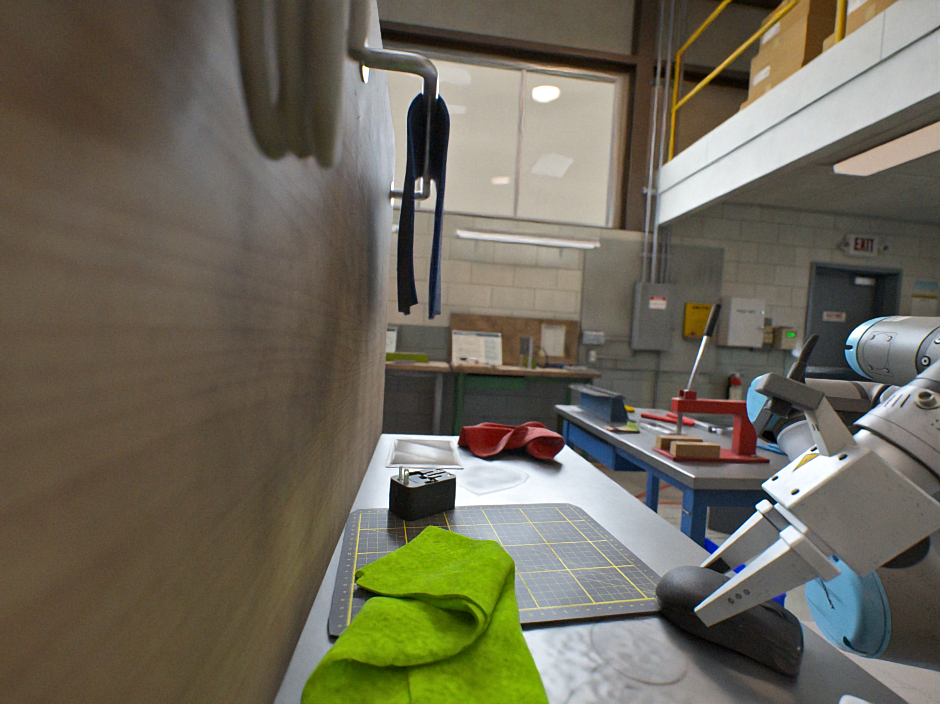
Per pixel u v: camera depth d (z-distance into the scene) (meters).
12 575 0.077
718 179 3.064
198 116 0.130
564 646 0.296
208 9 0.132
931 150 2.680
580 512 0.527
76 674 0.093
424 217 3.657
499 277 3.756
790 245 4.065
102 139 0.092
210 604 0.154
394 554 0.388
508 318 3.742
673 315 3.787
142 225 0.107
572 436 1.991
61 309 0.084
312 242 0.268
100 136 0.092
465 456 0.761
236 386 0.167
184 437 0.131
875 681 0.280
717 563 0.356
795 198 3.793
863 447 0.288
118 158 0.097
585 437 1.838
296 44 0.102
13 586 0.077
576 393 3.887
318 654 0.276
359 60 0.152
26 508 0.079
